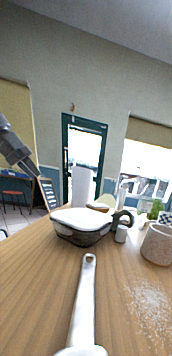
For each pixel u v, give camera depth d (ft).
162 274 0.695
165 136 6.989
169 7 3.953
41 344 0.320
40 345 0.318
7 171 6.317
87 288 0.473
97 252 0.798
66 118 6.300
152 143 7.112
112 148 7.128
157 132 6.862
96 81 5.719
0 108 5.882
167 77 5.840
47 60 5.286
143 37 4.840
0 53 5.092
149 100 6.203
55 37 5.000
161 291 0.571
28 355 0.297
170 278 0.673
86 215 0.953
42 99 5.876
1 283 0.468
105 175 7.848
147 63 5.563
